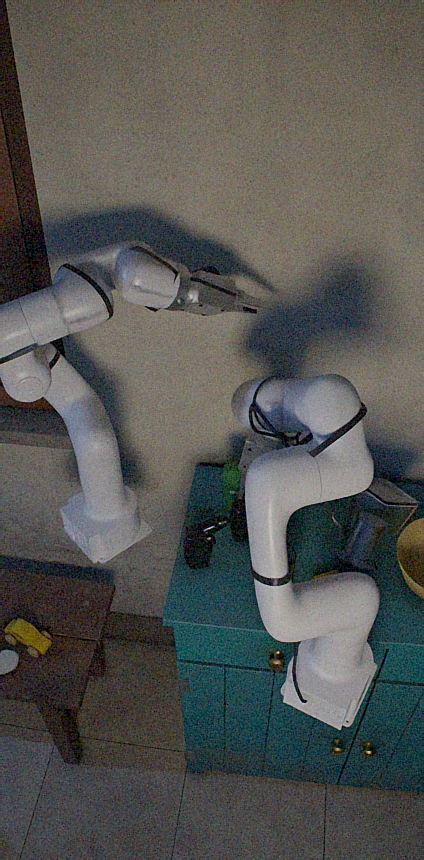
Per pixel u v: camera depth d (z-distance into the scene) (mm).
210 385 1348
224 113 983
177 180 1066
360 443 832
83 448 1129
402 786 1608
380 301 1169
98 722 1862
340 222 1079
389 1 849
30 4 905
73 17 912
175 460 1506
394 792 1705
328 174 1027
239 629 1152
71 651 1556
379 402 1321
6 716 1867
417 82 915
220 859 1579
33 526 1746
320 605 865
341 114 962
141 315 1255
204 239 1133
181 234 1132
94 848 1594
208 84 957
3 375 974
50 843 1600
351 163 1010
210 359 1304
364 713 1352
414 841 1605
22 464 1584
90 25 917
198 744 1564
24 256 1202
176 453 1490
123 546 1281
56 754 1784
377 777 1582
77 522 1240
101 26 916
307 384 862
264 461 823
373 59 903
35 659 1537
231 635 1192
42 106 1006
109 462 1158
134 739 1824
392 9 855
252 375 1317
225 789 1717
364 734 1416
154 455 1504
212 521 1181
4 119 1029
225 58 928
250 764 1614
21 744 1803
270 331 1243
